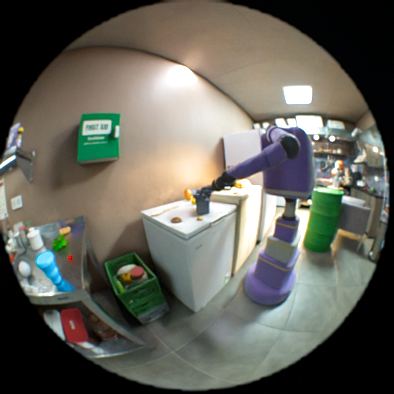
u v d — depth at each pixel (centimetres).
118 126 65.3
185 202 117.3
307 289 58.2
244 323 53.4
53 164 43.4
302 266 92.4
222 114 183.9
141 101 87.0
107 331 21.6
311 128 186.2
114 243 84.4
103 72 48.2
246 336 39.7
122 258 83.7
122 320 43.5
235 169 46.3
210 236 71.4
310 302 41.2
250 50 63.2
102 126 59.1
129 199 93.9
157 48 65.7
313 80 60.2
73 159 56.2
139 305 54.5
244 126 257.0
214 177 176.0
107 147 65.2
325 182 206.7
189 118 132.1
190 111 131.9
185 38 53.7
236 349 29.3
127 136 85.7
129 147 88.8
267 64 81.5
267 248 81.9
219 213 80.3
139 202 100.8
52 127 34.4
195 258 63.3
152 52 71.4
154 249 92.0
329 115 128.6
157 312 65.6
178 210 93.4
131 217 96.0
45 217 39.3
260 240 165.7
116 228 86.2
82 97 45.9
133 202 96.7
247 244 120.8
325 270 64.3
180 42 60.6
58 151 44.9
